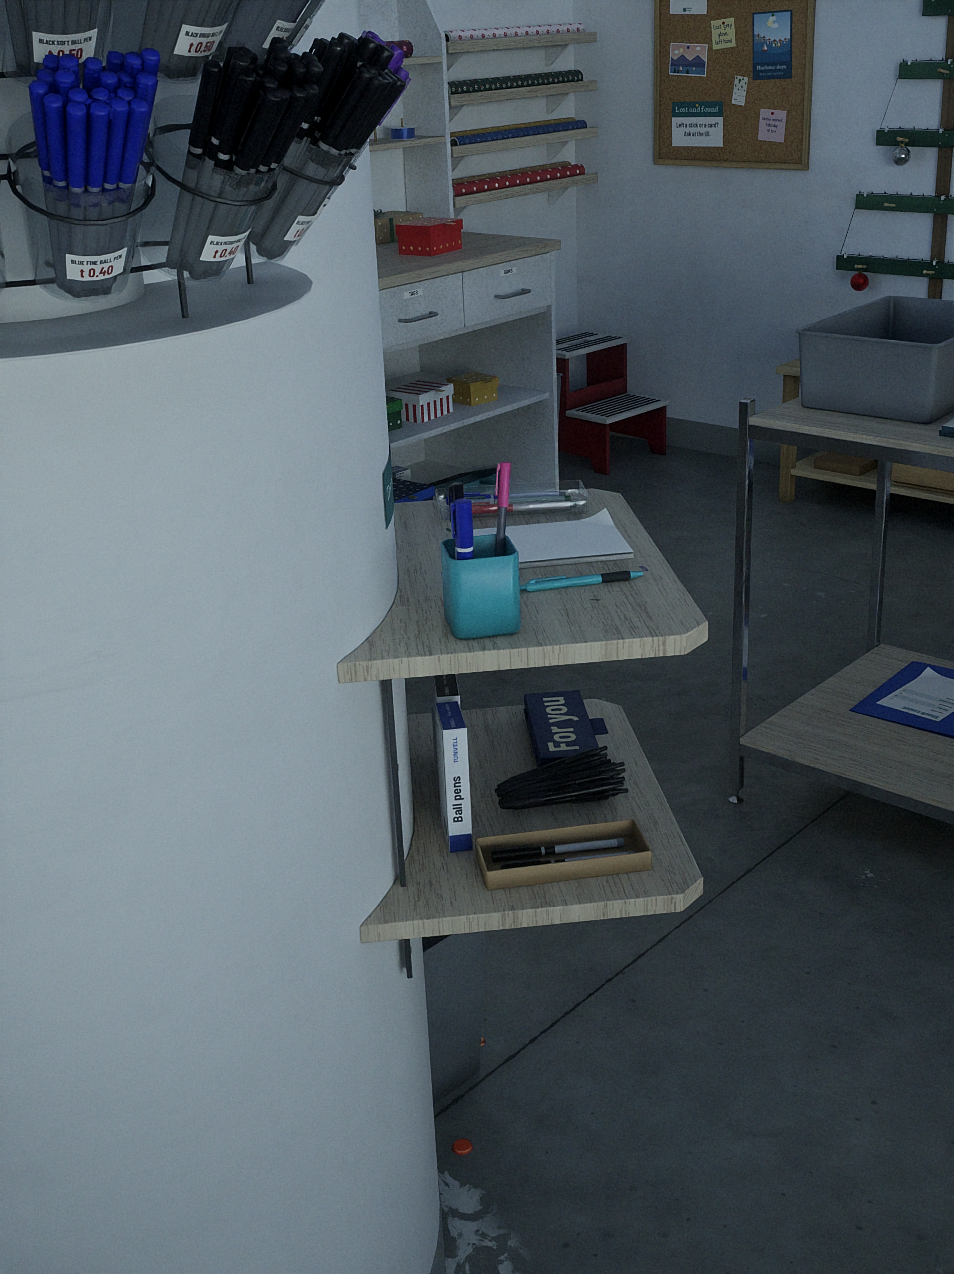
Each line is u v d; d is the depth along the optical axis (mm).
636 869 1640
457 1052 2352
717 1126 2276
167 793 1325
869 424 2764
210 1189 1489
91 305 1070
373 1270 1720
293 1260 1594
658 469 5458
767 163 5080
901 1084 2346
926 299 3067
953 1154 2201
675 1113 2306
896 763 2980
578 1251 2060
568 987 2613
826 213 5014
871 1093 2329
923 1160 2192
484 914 1579
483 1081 2394
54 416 1166
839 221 4992
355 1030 1597
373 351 1482
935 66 4591
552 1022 2525
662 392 5693
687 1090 2354
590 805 1782
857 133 4853
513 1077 2399
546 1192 2164
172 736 1310
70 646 1233
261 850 1414
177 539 1259
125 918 1341
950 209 4701
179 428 1232
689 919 2790
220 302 1085
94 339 978
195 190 929
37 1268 1441
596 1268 2031
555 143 5453
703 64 5127
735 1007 2542
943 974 2602
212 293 1122
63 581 1212
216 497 1275
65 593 1216
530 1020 2532
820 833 3055
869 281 4989
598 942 2734
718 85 5116
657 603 1560
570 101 5525
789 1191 2146
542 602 1576
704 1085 2363
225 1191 1502
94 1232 1443
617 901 1592
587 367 5760
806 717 3186
